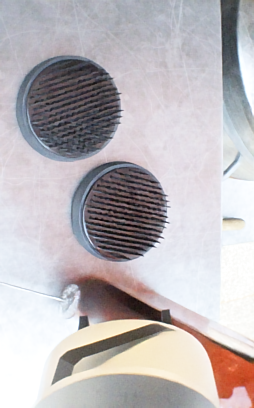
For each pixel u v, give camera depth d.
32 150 0.367
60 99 0.357
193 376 0.192
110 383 0.163
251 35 0.488
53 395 0.168
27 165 0.367
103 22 0.380
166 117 0.417
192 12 0.416
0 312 0.371
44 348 0.392
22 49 0.353
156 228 0.410
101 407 0.153
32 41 0.356
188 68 0.421
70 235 0.390
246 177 0.658
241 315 1.641
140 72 0.400
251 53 0.491
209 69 0.431
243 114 0.523
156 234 0.409
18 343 0.381
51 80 0.343
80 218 0.379
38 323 0.387
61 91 0.358
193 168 0.436
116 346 0.189
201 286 0.457
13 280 0.373
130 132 0.403
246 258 1.617
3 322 0.373
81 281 0.400
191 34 0.418
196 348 0.213
